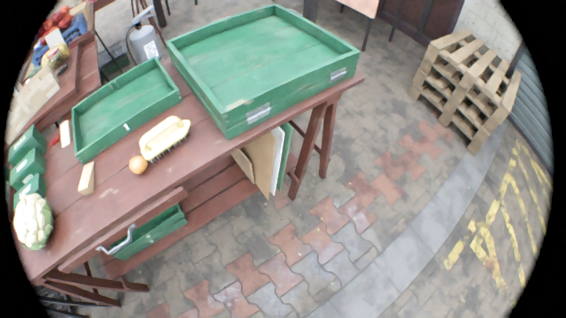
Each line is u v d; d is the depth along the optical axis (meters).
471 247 1.249
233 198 1.168
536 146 1.643
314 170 1.552
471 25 1.731
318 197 1.458
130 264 0.974
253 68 0.748
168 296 1.135
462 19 1.785
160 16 2.461
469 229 1.316
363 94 1.922
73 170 0.620
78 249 0.509
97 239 0.539
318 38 0.842
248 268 1.241
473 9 1.584
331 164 1.575
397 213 1.399
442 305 1.076
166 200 0.613
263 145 0.912
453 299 1.086
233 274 1.223
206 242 1.309
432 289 1.138
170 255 1.258
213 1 2.980
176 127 0.655
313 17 1.281
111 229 0.563
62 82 0.725
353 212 1.408
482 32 1.659
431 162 1.592
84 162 0.626
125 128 0.667
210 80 0.720
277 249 1.298
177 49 0.822
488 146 1.694
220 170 1.245
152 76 0.823
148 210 0.593
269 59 0.774
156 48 1.580
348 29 2.515
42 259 0.455
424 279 1.176
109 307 1.040
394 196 1.458
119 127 0.648
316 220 1.385
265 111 0.668
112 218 0.548
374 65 2.150
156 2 2.275
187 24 2.597
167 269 1.215
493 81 1.302
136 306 1.081
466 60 1.659
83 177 0.584
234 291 1.174
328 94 0.774
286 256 1.280
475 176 1.532
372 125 1.751
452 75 1.509
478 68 1.365
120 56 2.065
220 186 1.199
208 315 1.098
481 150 1.667
